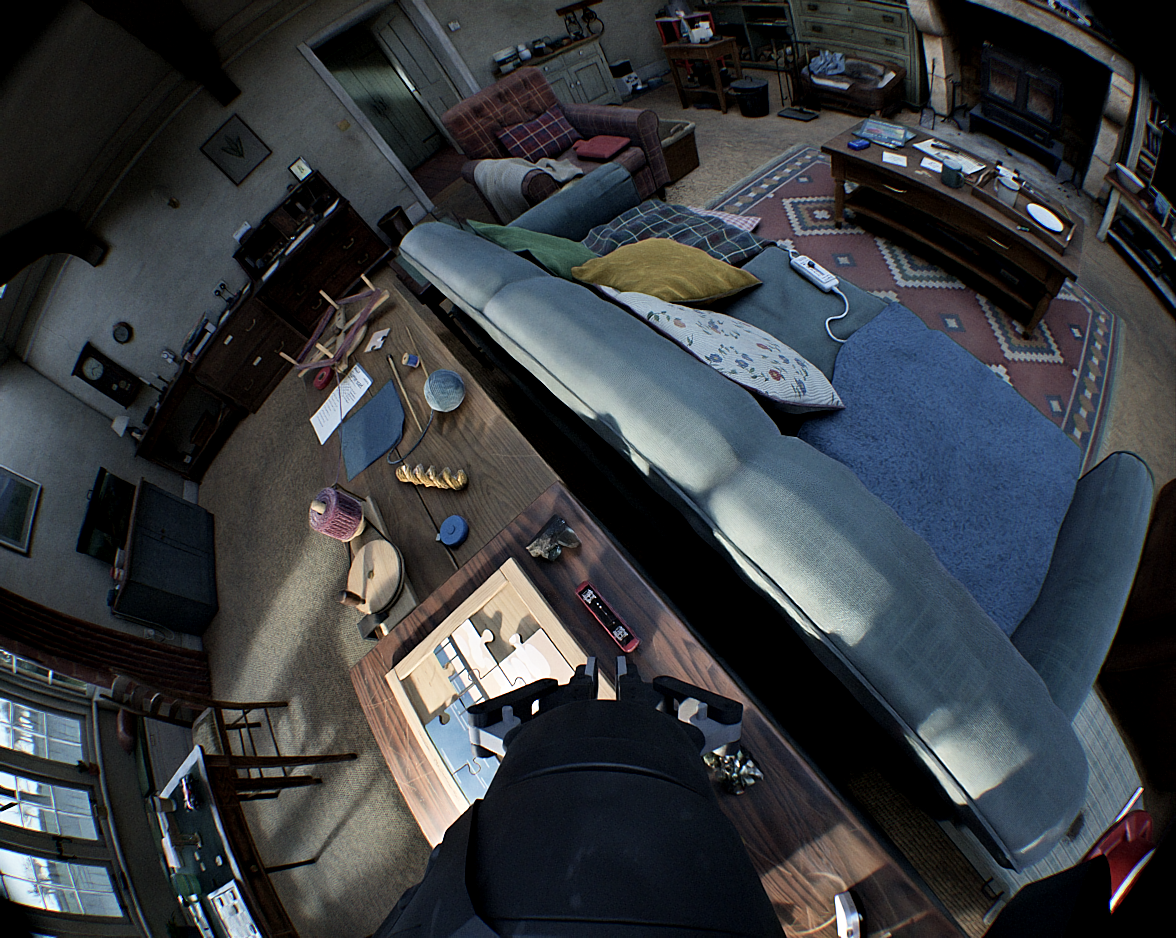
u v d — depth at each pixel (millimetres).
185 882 524
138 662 1512
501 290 741
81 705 1281
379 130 3761
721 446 454
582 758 92
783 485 403
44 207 742
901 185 1030
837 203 1386
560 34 2516
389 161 2755
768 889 247
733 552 424
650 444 487
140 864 845
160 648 1760
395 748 458
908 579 317
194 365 2436
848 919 168
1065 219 572
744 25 2188
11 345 1163
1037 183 1040
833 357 855
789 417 851
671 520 806
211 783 730
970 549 583
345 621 1678
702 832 62
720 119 2300
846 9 1260
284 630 1830
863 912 167
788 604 370
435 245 949
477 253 840
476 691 443
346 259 2761
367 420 884
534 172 1511
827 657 346
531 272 790
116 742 1384
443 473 683
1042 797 141
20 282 943
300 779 1343
